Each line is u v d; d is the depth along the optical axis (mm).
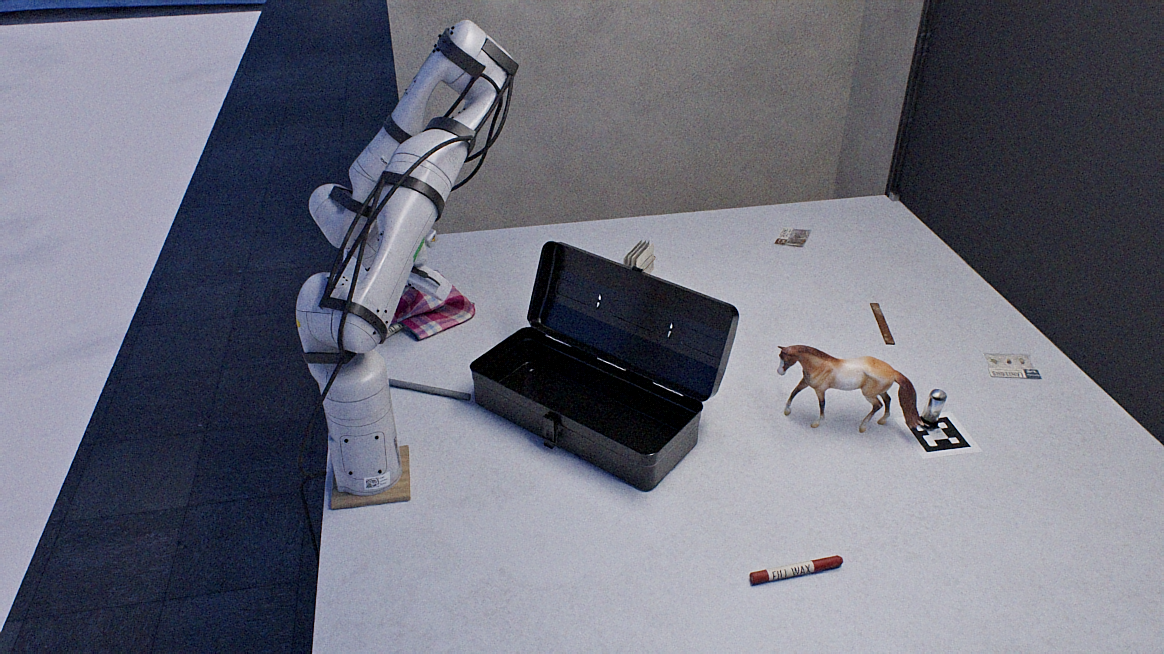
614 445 1283
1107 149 1417
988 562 1182
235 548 2208
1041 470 1325
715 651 1074
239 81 5118
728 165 2648
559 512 1266
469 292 1758
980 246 1778
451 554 1204
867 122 2501
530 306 1518
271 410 2652
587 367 1472
